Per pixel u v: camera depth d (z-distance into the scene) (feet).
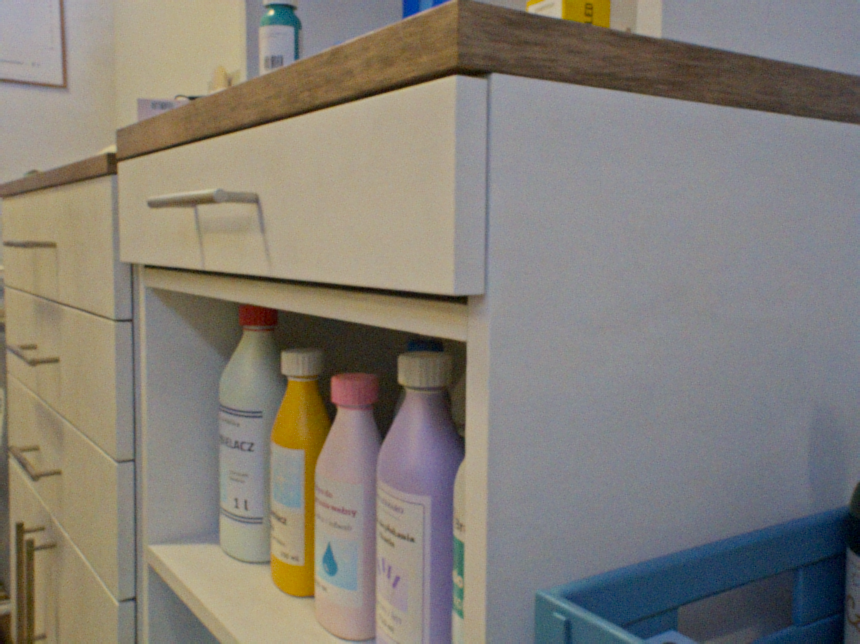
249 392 2.746
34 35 7.003
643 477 1.550
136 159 2.686
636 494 1.542
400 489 1.956
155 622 3.002
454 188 1.284
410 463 1.942
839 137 1.810
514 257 1.347
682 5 1.518
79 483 3.522
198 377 3.021
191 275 2.493
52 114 7.141
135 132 2.670
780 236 1.724
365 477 2.229
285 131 1.772
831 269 1.829
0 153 6.954
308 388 2.547
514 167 1.334
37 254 4.114
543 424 1.406
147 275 2.861
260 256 1.906
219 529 3.105
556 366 1.413
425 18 1.324
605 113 1.434
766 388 1.734
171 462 2.990
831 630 1.670
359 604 2.248
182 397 2.994
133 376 3.049
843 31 1.788
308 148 1.687
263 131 1.865
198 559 2.834
